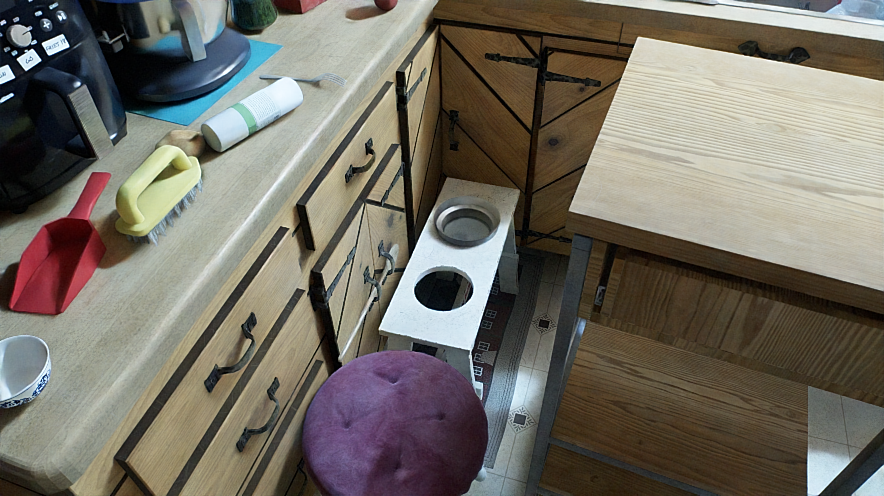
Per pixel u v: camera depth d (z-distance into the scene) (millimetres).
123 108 975
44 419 635
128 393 679
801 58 1320
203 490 887
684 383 1162
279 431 1136
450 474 1068
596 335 1245
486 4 1434
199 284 775
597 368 1189
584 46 1458
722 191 773
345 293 1279
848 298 676
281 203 930
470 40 1511
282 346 1045
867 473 851
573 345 1495
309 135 997
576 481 1254
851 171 800
